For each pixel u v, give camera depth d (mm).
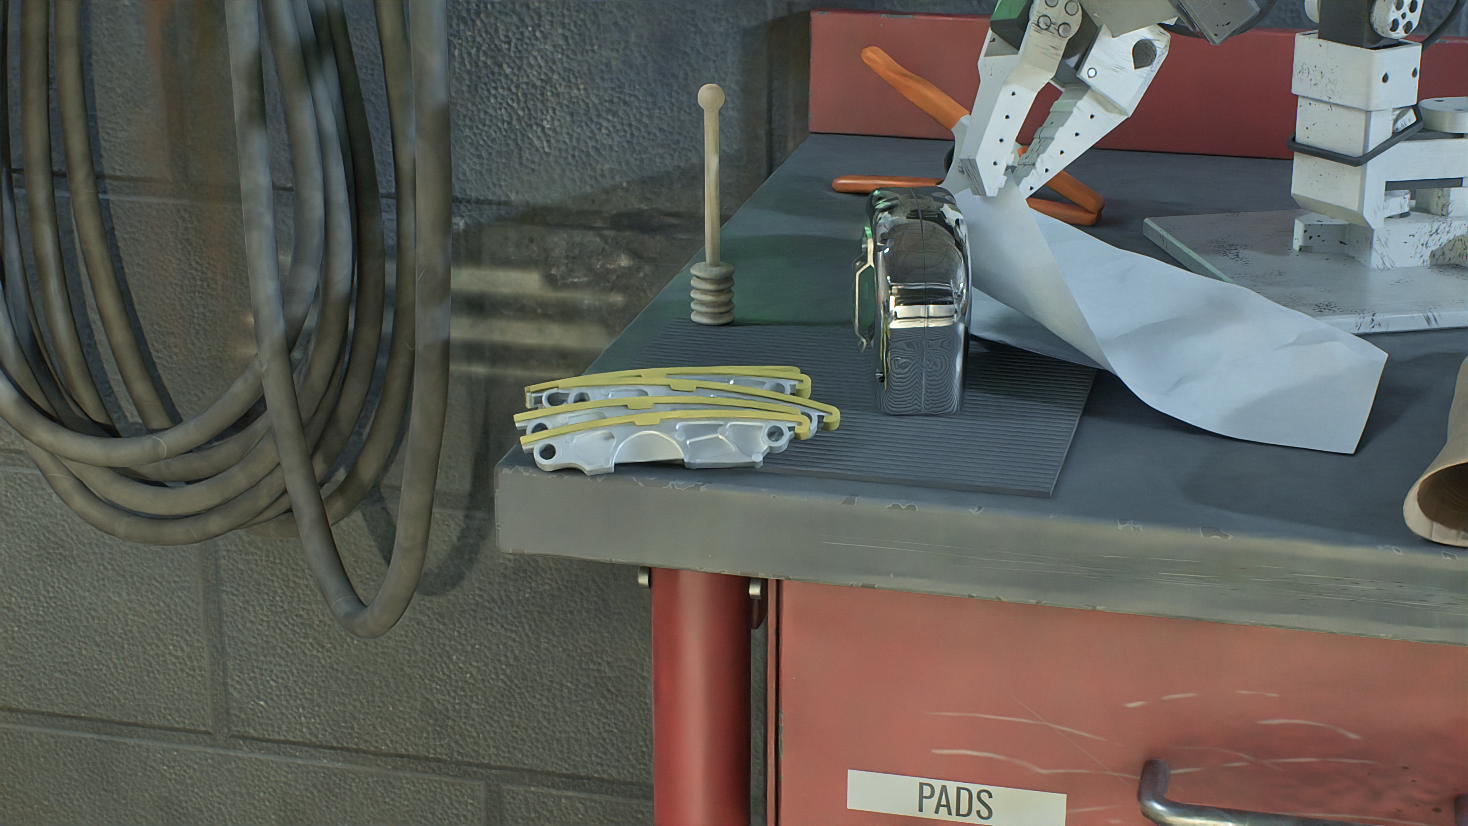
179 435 1545
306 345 1682
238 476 1573
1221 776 998
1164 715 996
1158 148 1485
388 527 1713
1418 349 1136
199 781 1819
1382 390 1083
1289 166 1456
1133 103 1080
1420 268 1222
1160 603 948
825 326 1168
